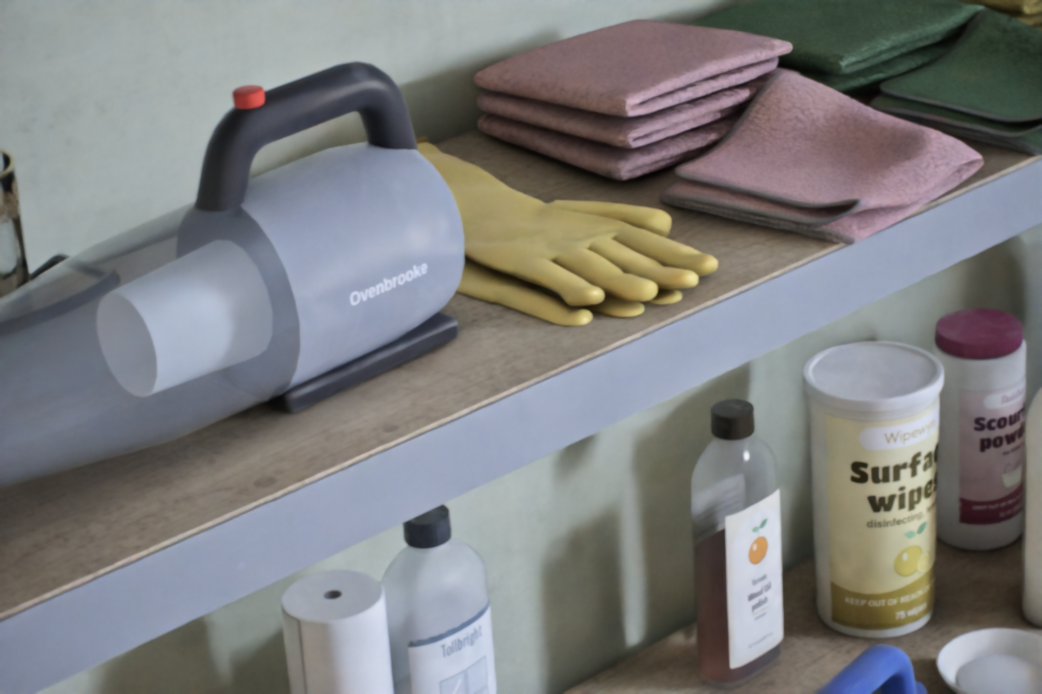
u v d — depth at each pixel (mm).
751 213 1515
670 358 1403
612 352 1371
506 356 1368
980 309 2045
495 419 1324
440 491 1309
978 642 1884
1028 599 1934
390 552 1772
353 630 1602
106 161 1538
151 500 1240
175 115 1565
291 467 1263
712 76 1607
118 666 1634
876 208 1512
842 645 1932
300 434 1297
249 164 1290
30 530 1219
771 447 2023
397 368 1363
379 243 1314
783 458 2037
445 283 1356
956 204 1544
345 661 1607
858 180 1531
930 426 1889
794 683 1888
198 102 1574
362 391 1339
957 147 1556
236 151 1282
